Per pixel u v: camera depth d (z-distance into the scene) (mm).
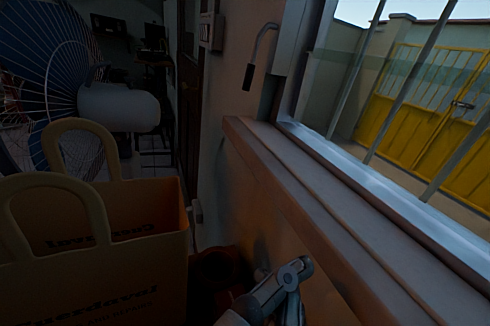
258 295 132
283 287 137
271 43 350
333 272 179
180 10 1301
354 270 162
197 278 427
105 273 245
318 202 230
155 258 265
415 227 202
